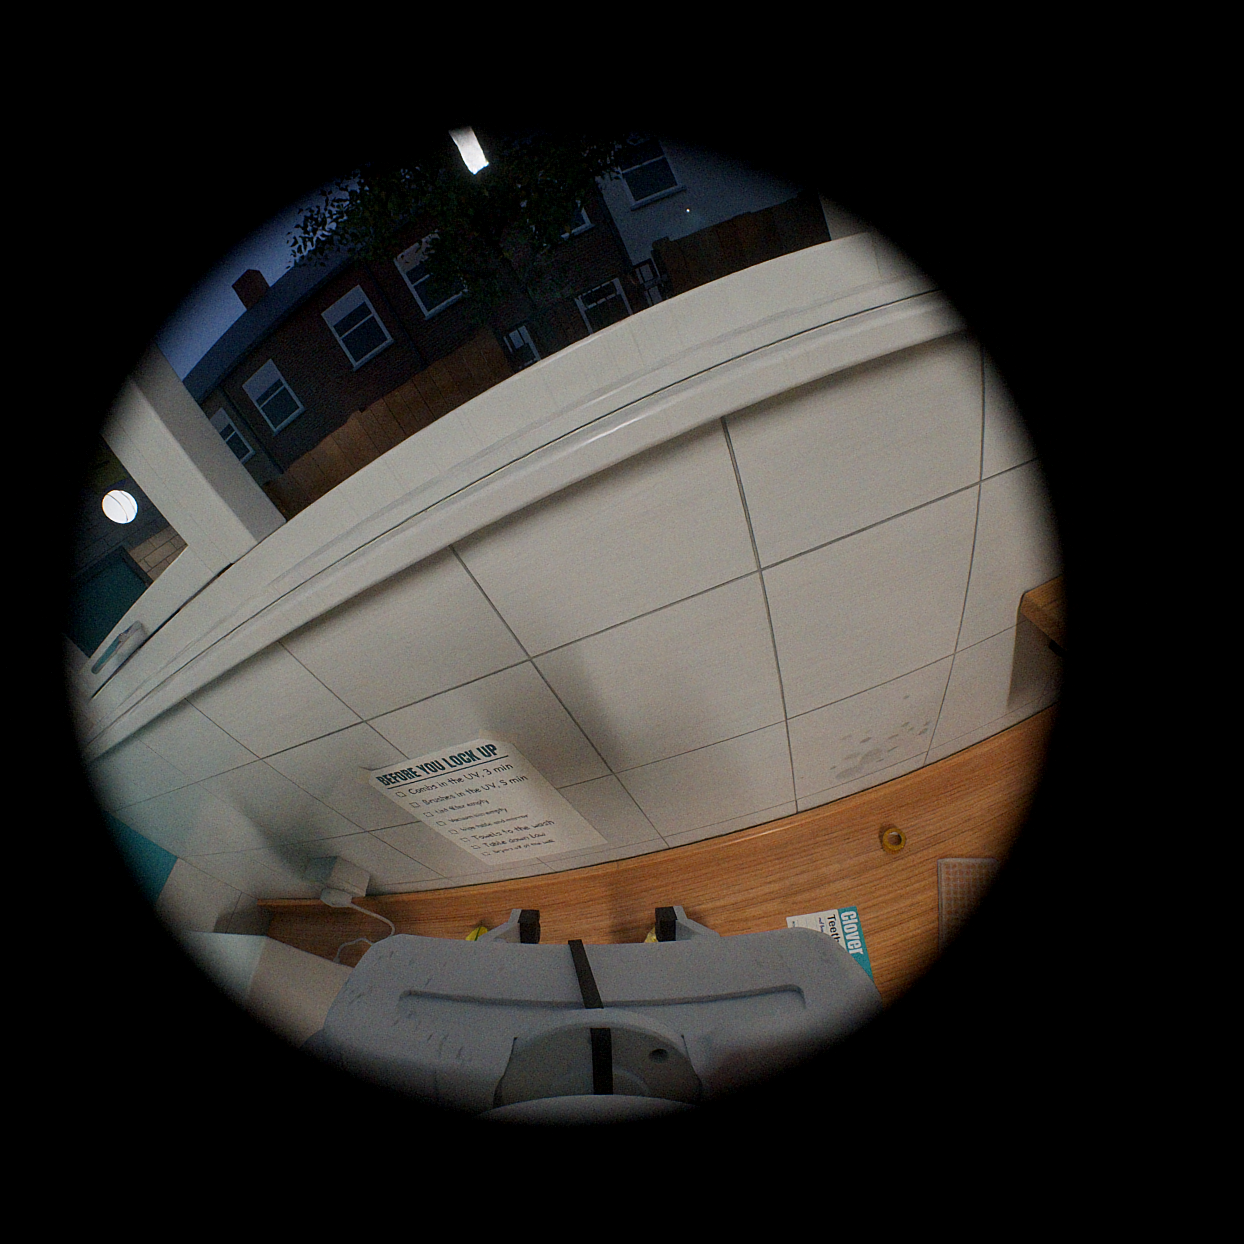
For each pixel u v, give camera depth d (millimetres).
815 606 316
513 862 615
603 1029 92
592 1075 88
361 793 489
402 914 749
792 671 361
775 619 324
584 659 348
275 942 552
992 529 267
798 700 386
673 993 118
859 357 180
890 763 472
